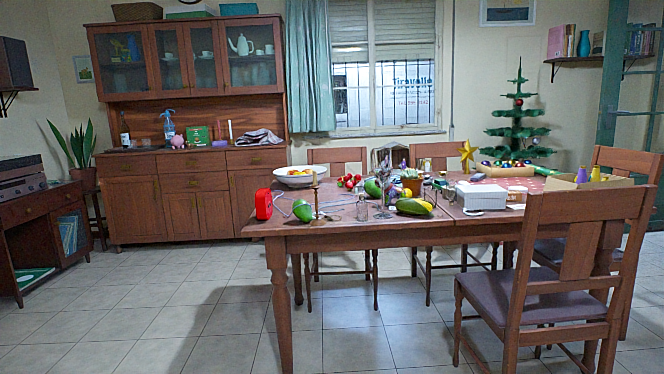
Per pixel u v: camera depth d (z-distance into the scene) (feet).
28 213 7.603
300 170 6.752
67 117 10.803
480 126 11.270
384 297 7.292
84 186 10.146
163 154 9.589
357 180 6.216
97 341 6.247
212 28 9.517
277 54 9.715
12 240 8.298
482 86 11.001
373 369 5.305
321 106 10.206
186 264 9.341
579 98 11.172
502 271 4.982
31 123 9.408
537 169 6.268
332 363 5.473
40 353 5.966
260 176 9.826
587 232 3.418
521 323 3.838
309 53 9.974
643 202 3.336
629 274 3.595
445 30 10.608
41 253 8.391
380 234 4.398
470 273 4.974
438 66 10.930
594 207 3.319
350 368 5.349
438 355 5.529
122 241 10.089
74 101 10.712
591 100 11.197
